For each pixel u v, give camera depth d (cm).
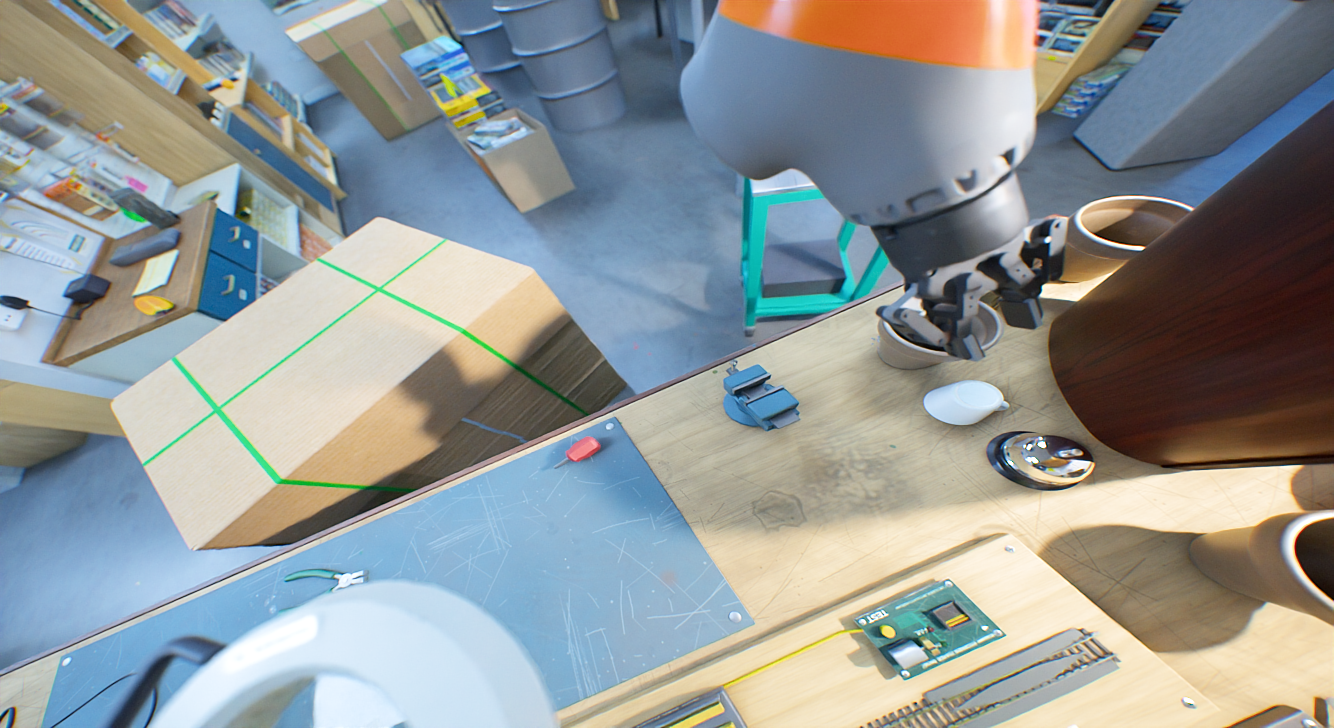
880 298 56.4
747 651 37.2
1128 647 31.9
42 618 158.1
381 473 82.8
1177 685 30.3
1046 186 161.4
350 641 14.3
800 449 47.7
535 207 238.4
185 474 72.1
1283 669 30.6
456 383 83.6
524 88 320.0
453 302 81.5
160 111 176.8
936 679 33.4
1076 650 32.4
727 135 22.4
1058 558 37.0
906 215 22.7
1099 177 158.0
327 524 80.0
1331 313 22.8
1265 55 117.4
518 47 234.0
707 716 33.8
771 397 44.1
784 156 22.9
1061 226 25.9
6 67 151.0
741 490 46.7
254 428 74.6
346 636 14.5
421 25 420.0
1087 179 158.8
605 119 271.3
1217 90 127.2
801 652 36.0
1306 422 25.9
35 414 128.2
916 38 15.8
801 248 132.8
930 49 16.0
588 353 118.9
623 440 53.2
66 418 134.0
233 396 81.0
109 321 114.4
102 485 192.1
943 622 34.1
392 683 13.2
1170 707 29.8
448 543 51.0
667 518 46.6
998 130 18.6
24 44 148.1
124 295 121.4
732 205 198.9
